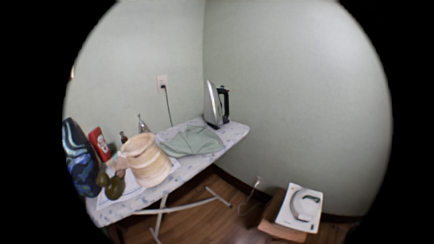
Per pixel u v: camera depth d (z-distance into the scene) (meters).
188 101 0.661
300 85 0.315
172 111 0.579
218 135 0.408
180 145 0.309
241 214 0.636
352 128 0.166
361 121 0.115
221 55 0.513
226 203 0.741
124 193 0.099
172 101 0.559
